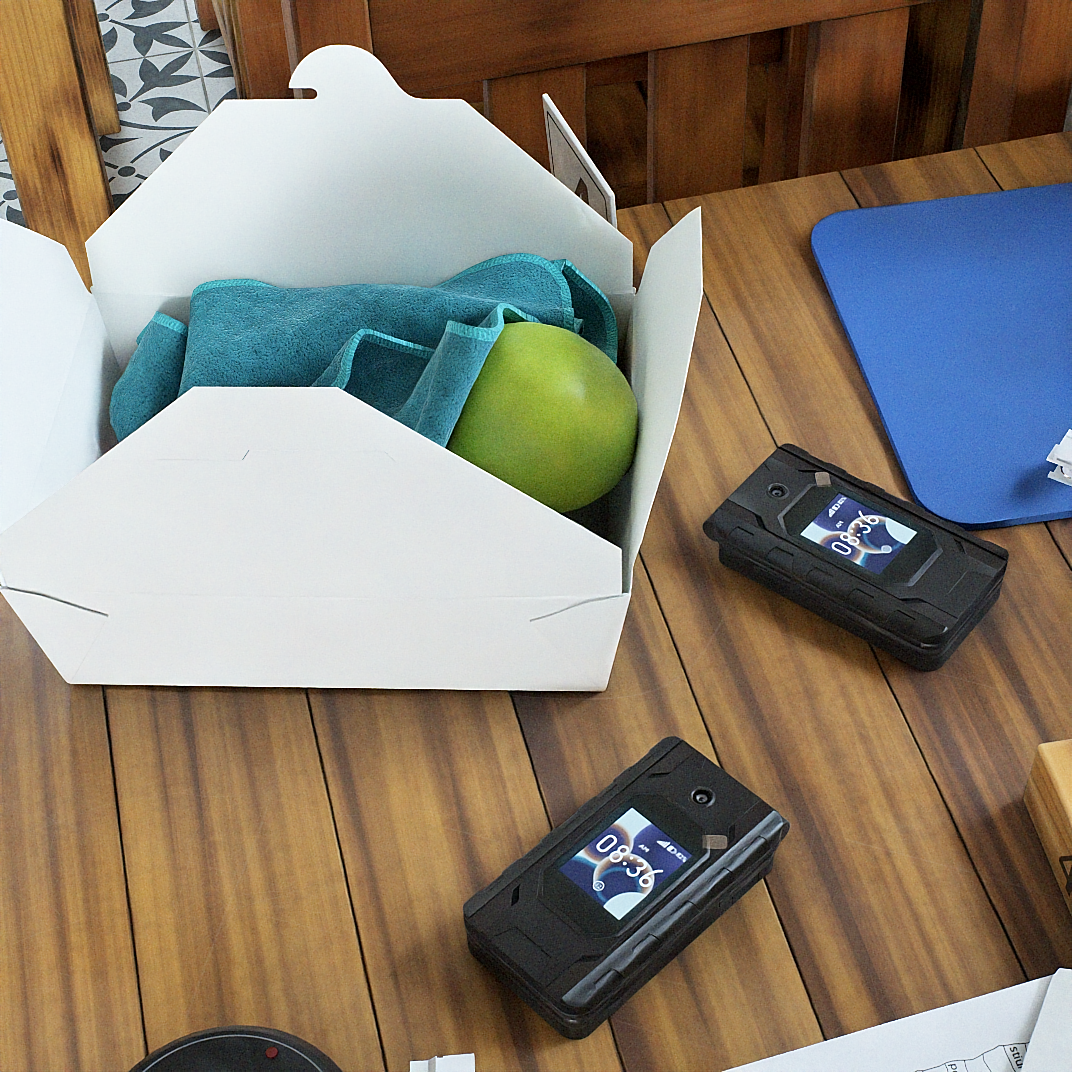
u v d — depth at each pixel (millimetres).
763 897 662
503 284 761
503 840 681
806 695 721
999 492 781
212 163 751
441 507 634
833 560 736
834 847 675
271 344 753
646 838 655
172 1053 602
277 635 699
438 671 715
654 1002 637
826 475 767
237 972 649
